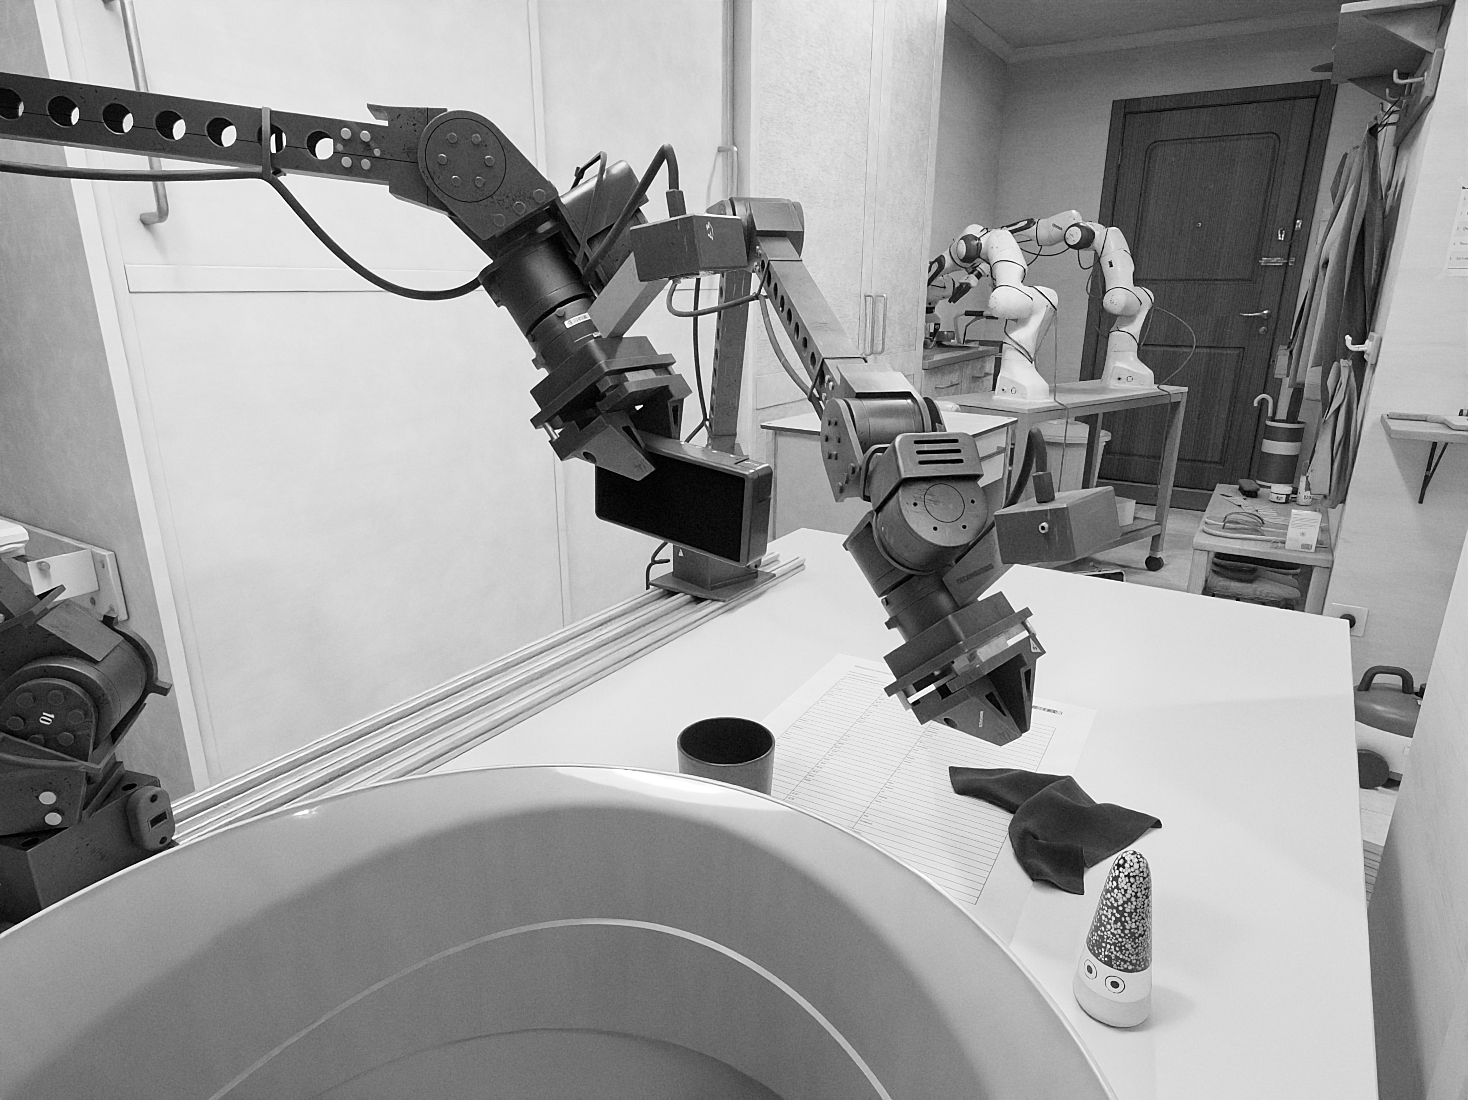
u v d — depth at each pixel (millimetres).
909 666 569
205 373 1069
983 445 1930
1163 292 5075
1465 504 2187
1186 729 919
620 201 573
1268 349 4872
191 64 1002
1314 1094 504
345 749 865
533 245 577
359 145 538
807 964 276
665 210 1822
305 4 1100
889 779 824
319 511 1228
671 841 295
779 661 1082
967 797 795
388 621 1358
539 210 594
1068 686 1017
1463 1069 604
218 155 521
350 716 1327
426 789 299
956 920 236
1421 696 2113
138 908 251
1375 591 2334
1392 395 2211
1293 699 986
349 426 1247
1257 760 859
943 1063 231
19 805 577
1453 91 2012
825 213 2419
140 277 990
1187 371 5112
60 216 938
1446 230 2078
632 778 302
